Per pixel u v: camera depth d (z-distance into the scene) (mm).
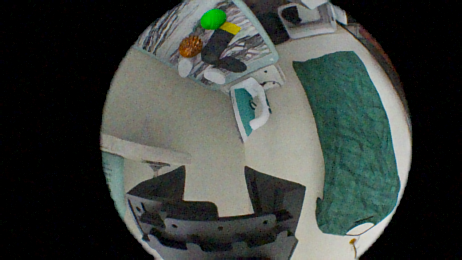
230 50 297
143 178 211
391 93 298
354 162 349
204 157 453
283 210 57
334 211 347
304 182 524
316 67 526
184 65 291
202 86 491
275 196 75
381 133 305
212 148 502
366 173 314
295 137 595
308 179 517
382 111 288
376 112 321
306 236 432
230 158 598
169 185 66
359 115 369
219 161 525
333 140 419
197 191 382
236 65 365
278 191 72
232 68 377
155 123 280
